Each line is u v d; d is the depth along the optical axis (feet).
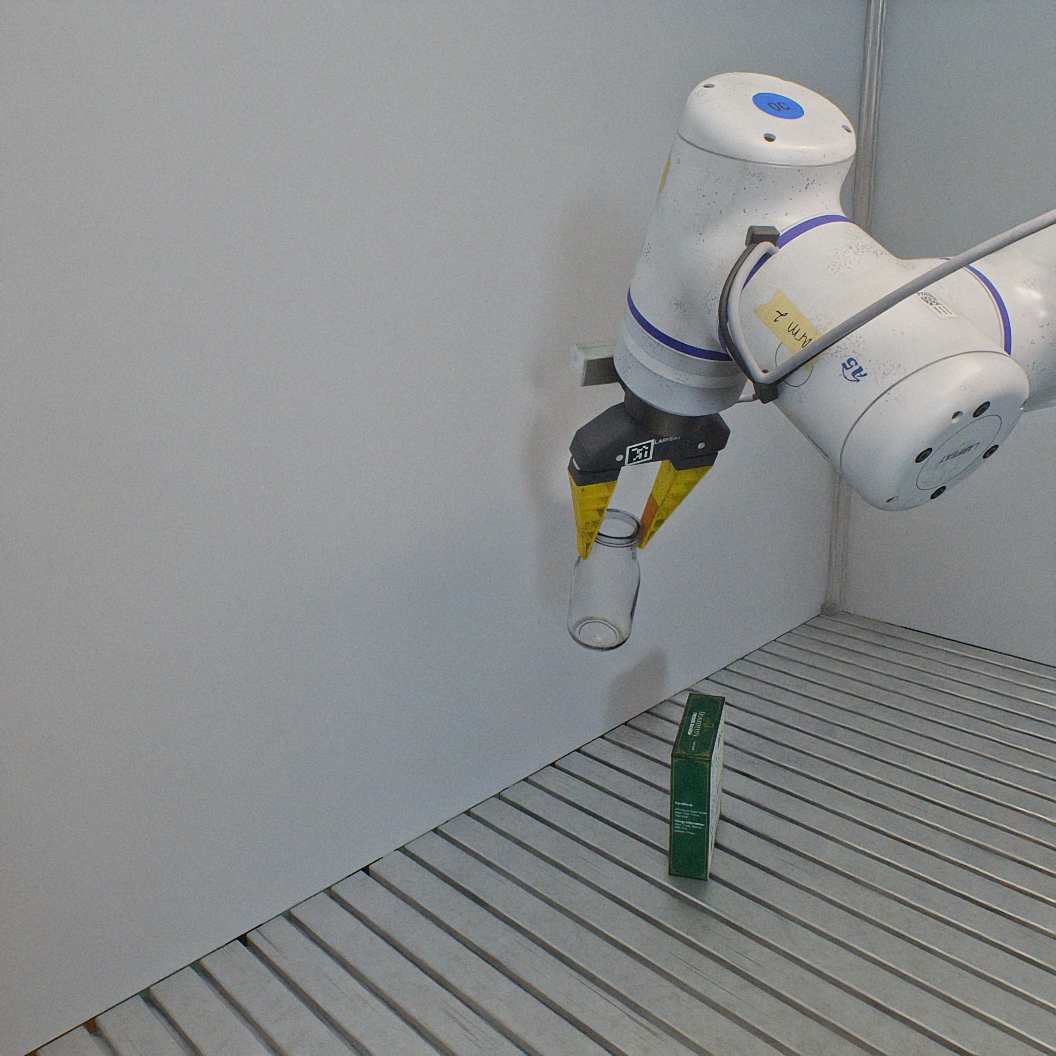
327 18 2.441
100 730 2.359
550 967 2.625
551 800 3.412
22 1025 2.356
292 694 2.747
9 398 2.076
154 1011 2.555
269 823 2.772
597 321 3.381
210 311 2.363
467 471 3.071
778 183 1.677
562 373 3.303
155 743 2.470
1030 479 4.274
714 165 1.699
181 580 2.439
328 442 2.677
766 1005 2.478
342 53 2.489
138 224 2.202
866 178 4.437
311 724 2.814
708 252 1.775
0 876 2.251
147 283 2.241
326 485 2.698
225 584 2.530
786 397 1.694
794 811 3.314
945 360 1.500
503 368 3.100
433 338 2.874
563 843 3.166
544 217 3.107
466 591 3.166
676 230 1.825
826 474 4.811
